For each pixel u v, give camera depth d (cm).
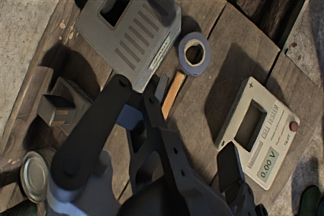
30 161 30.6
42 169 29.9
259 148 24.7
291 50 97.6
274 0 71.3
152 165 8.5
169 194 6.3
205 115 29.4
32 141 35.5
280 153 24.1
